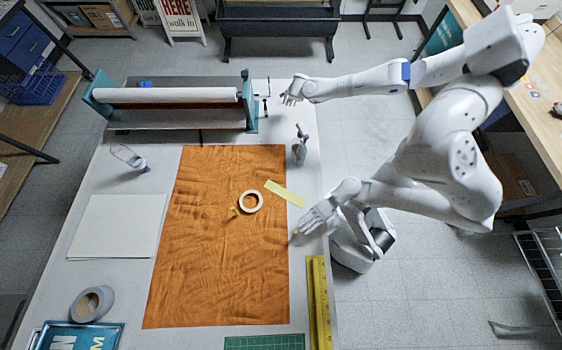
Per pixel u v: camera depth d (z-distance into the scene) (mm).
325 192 1905
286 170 993
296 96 816
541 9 1417
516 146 1774
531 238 1673
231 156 1021
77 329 718
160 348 705
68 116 2241
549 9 1418
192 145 1046
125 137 1063
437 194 551
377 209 1229
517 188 1498
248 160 1013
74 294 768
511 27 330
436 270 1639
